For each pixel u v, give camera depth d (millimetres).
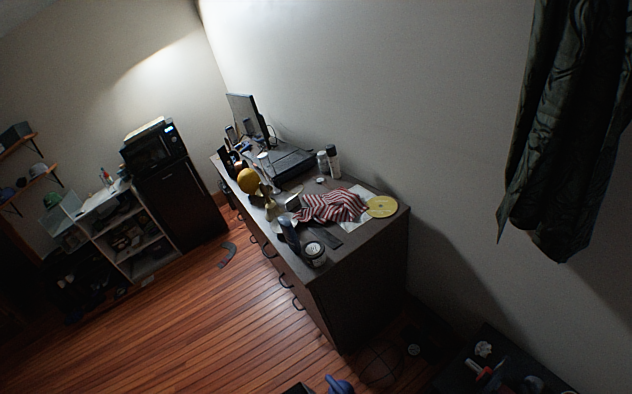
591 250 316
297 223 854
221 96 2241
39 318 1903
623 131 202
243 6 1087
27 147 1440
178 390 1156
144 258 2208
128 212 1834
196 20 1816
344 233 787
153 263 2105
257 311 1523
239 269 1872
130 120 1892
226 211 2601
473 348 627
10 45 1046
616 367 264
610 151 181
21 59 1152
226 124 2384
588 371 346
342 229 804
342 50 723
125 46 1611
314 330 1320
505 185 443
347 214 850
